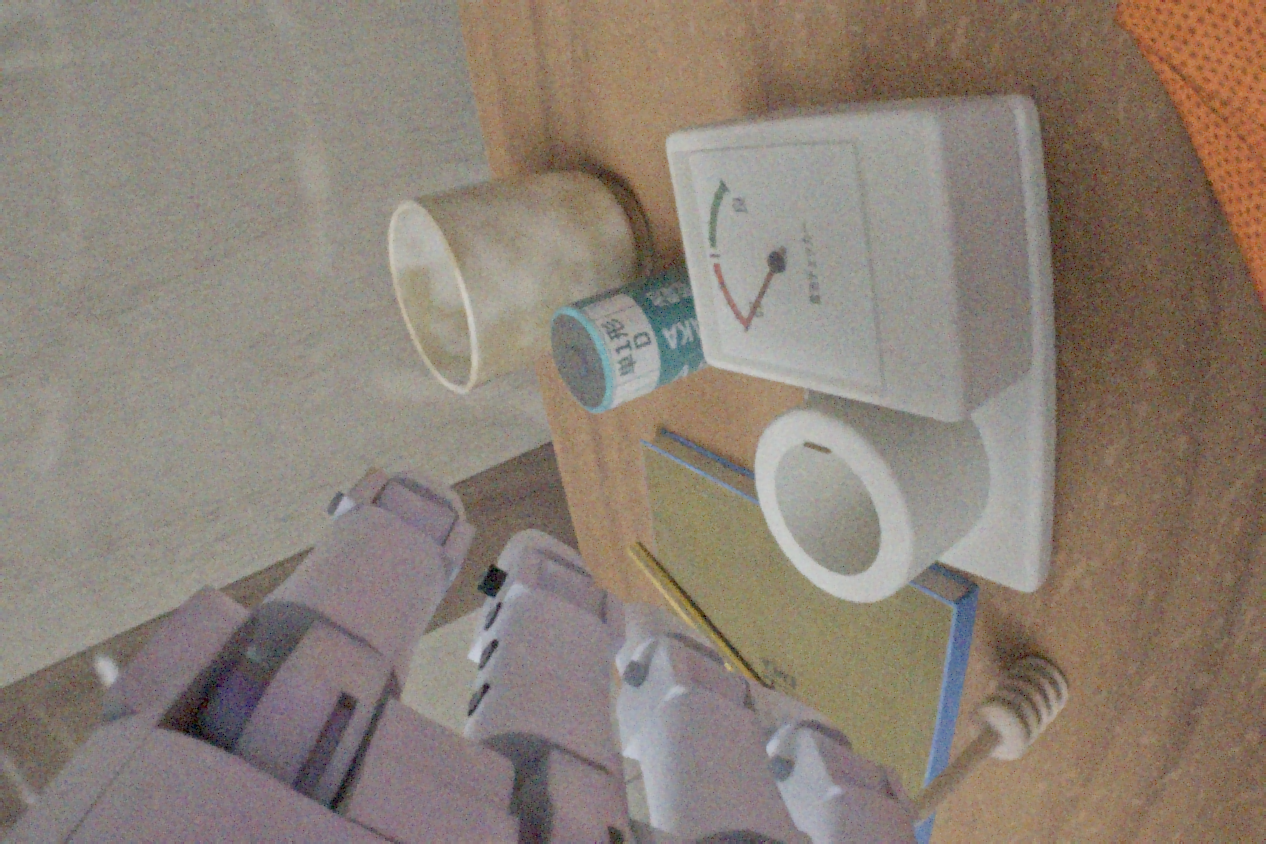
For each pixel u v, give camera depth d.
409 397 0.406
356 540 0.073
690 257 0.202
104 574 0.324
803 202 0.165
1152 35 0.115
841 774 0.086
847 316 0.167
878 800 0.083
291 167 0.345
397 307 0.392
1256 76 0.103
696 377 0.303
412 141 0.377
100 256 0.299
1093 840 0.211
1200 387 0.148
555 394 0.404
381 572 0.070
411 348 0.401
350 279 0.375
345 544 0.071
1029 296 0.163
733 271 0.191
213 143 0.320
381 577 0.069
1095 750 0.203
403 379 0.402
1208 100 0.115
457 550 0.085
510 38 0.318
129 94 0.289
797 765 0.092
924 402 0.159
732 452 0.302
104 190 0.293
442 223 0.245
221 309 0.340
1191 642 0.167
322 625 0.056
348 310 0.378
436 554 0.081
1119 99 0.140
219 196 0.328
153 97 0.297
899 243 0.149
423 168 0.384
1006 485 0.189
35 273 0.281
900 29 0.177
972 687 0.239
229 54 0.313
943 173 0.137
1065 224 0.164
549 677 0.071
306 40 0.333
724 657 0.325
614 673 0.483
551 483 0.465
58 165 0.277
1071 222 0.162
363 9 0.345
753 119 0.175
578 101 0.297
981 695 0.237
